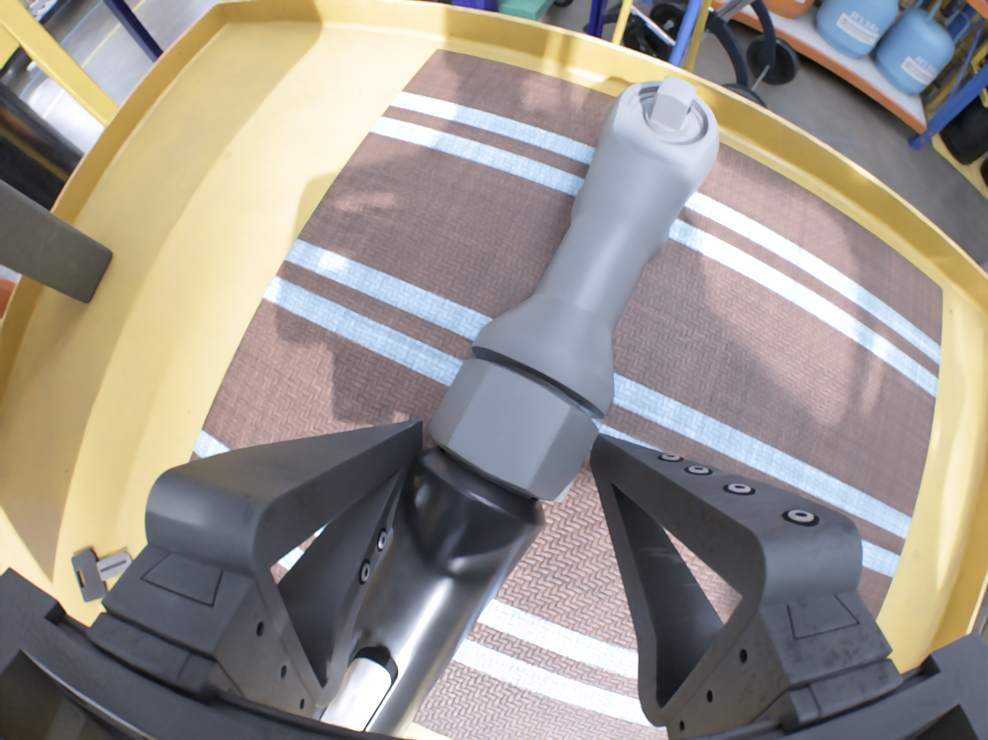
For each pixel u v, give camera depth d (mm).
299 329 142
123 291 152
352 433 92
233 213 156
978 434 124
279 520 51
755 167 150
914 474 122
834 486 124
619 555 95
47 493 135
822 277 139
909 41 736
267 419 137
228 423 137
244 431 136
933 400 128
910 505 120
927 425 126
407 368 138
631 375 135
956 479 121
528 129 155
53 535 131
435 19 160
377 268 145
